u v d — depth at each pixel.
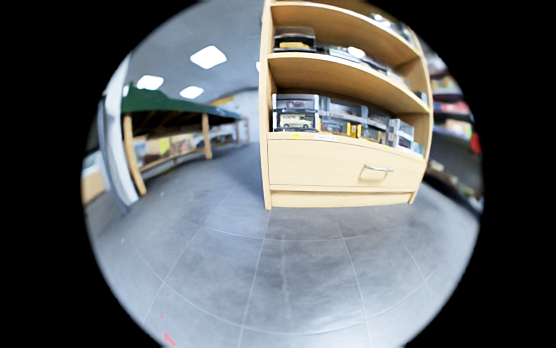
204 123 1.189
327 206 0.394
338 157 0.293
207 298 0.106
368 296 0.100
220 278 0.156
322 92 0.405
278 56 0.171
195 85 1.859
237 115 2.006
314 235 0.281
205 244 0.231
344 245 0.236
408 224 0.232
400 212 0.303
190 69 1.056
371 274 0.142
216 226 0.300
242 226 0.312
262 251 0.237
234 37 0.634
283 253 0.233
